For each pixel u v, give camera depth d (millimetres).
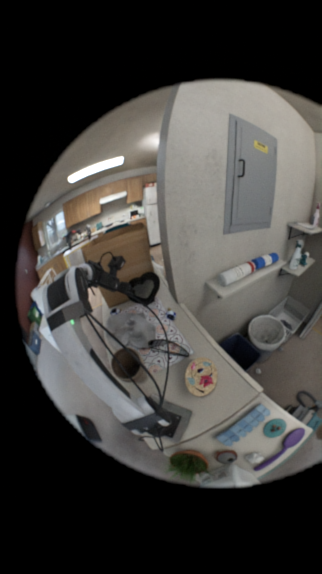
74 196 1469
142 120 407
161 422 143
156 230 3266
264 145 407
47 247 1346
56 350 719
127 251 501
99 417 410
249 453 172
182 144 268
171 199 377
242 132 316
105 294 511
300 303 1596
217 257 644
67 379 523
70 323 91
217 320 926
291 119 313
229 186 471
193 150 303
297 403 809
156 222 3147
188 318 563
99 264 345
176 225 442
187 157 312
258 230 730
